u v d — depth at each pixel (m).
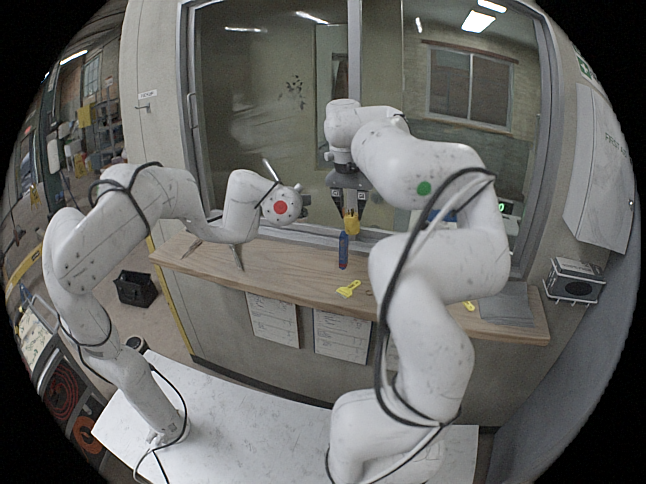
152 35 0.804
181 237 1.105
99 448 0.949
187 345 1.719
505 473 0.832
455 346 0.260
